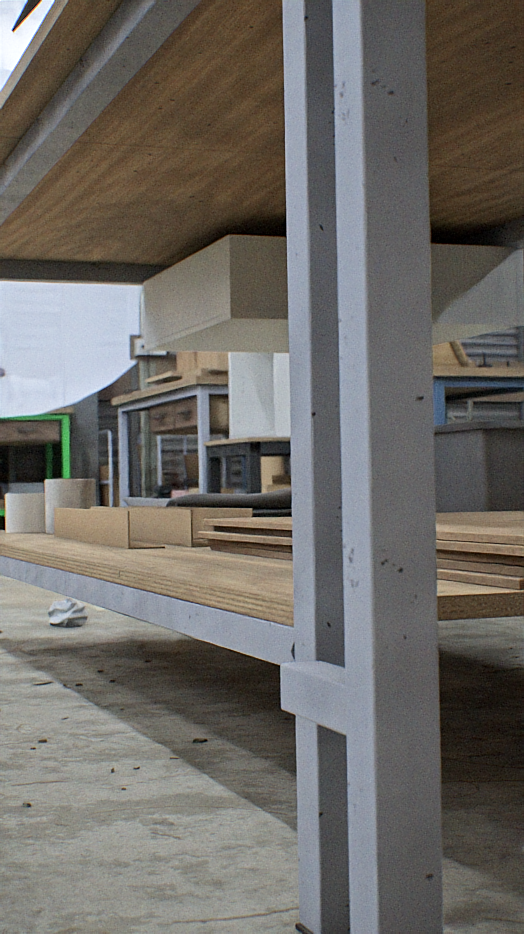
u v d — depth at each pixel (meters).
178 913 0.999
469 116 1.850
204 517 2.094
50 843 1.203
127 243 2.759
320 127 0.933
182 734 1.725
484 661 2.377
